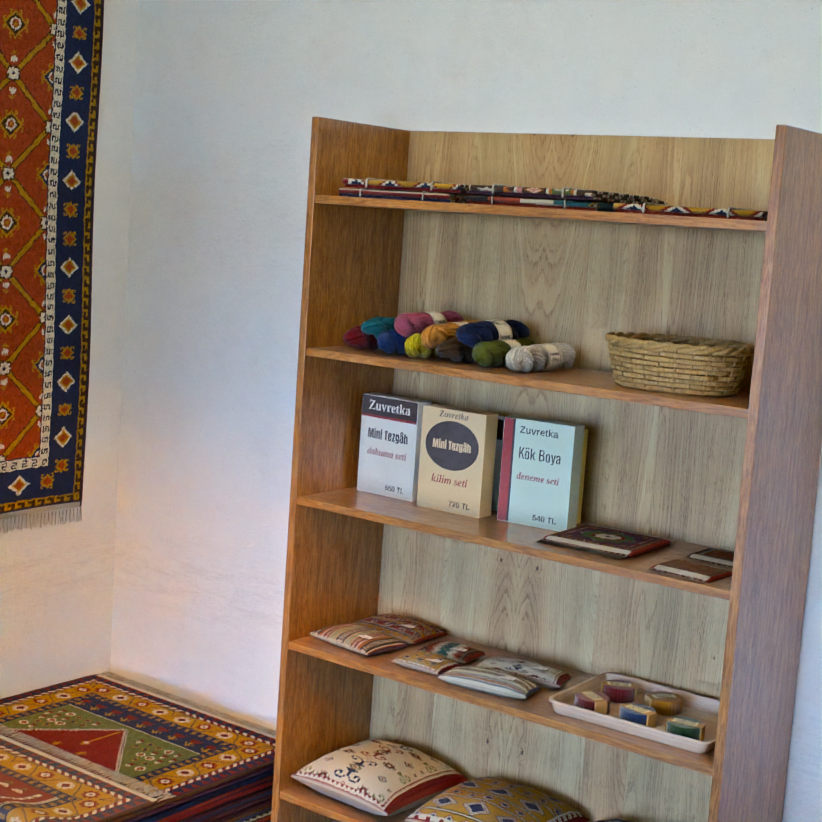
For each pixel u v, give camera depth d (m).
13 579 3.906
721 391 2.813
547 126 3.256
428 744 3.544
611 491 3.200
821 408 2.884
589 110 3.190
